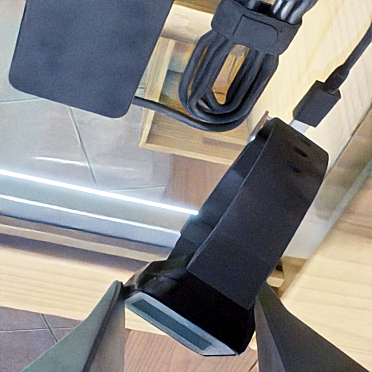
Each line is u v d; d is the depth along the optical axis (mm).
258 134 229
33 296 399
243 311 184
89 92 250
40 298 401
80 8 224
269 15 252
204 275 182
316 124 287
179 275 183
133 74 243
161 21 227
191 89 280
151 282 186
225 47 259
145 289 186
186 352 1366
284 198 187
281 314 184
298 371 155
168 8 223
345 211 340
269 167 189
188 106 282
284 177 189
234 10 247
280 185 188
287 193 188
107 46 235
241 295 182
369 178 322
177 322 198
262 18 247
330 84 273
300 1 246
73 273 381
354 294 388
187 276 183
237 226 182
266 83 276
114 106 254
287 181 189
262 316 190
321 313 403
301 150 198
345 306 397
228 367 1405
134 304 211
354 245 356
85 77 245
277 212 186
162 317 204
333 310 400
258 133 229
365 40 259
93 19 227
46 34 232
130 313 409
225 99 284
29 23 229
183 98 283
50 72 244
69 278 385
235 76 275
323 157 202
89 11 225
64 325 2152
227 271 181
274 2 249
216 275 181
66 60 240
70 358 167
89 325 184
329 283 381
